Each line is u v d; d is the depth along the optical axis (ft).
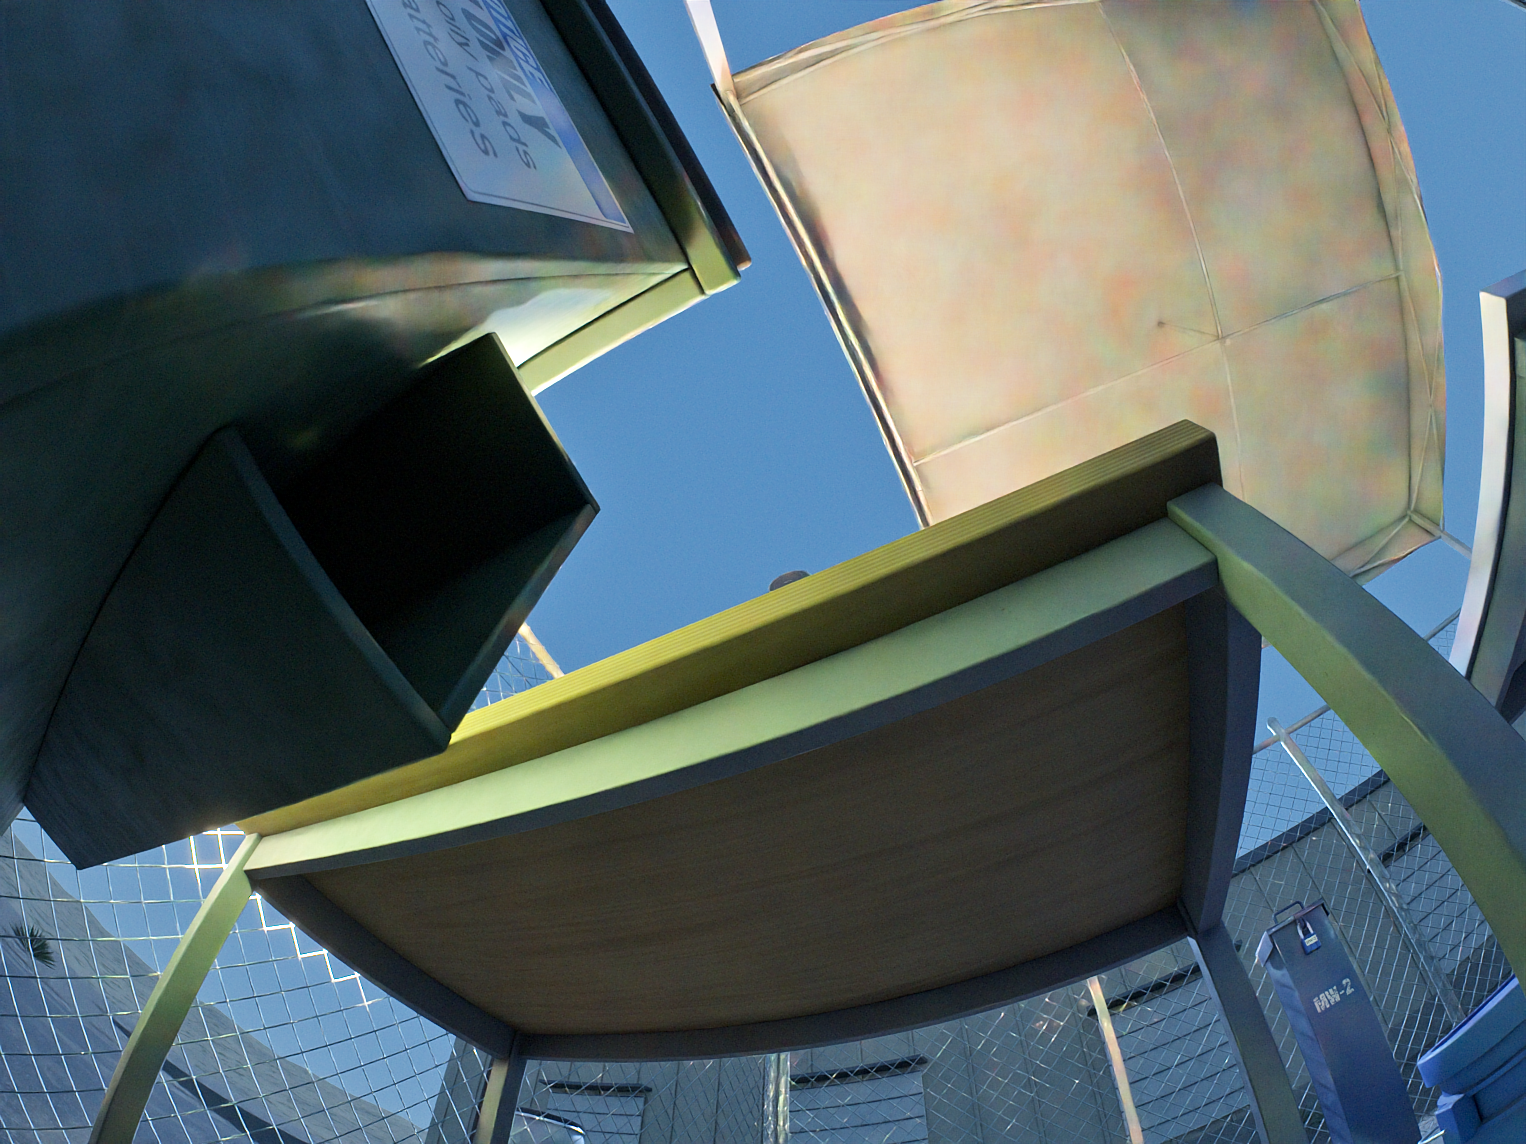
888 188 5.223
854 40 3.751
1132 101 4.330
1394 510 6.130
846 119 4.787
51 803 0.754
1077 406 6.256
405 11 0.386
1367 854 4.173
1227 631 1.010
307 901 1.906
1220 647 1.062
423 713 0.455
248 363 0.280
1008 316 5.790
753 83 4.317
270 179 0.210
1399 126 3.037
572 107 0.953
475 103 0.503
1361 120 3.603
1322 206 4.511
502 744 1.444
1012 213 5.401
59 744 0.583
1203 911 1.548
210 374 0.247
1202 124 4.447
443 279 0.414
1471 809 0.327
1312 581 0.719
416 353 0.615
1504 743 0.325
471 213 0.431
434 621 0.766
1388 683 0.512
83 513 0.226
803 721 1.135
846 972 1.976
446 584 0.948
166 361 0.190
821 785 1.467
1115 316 6.102
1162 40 3.864
